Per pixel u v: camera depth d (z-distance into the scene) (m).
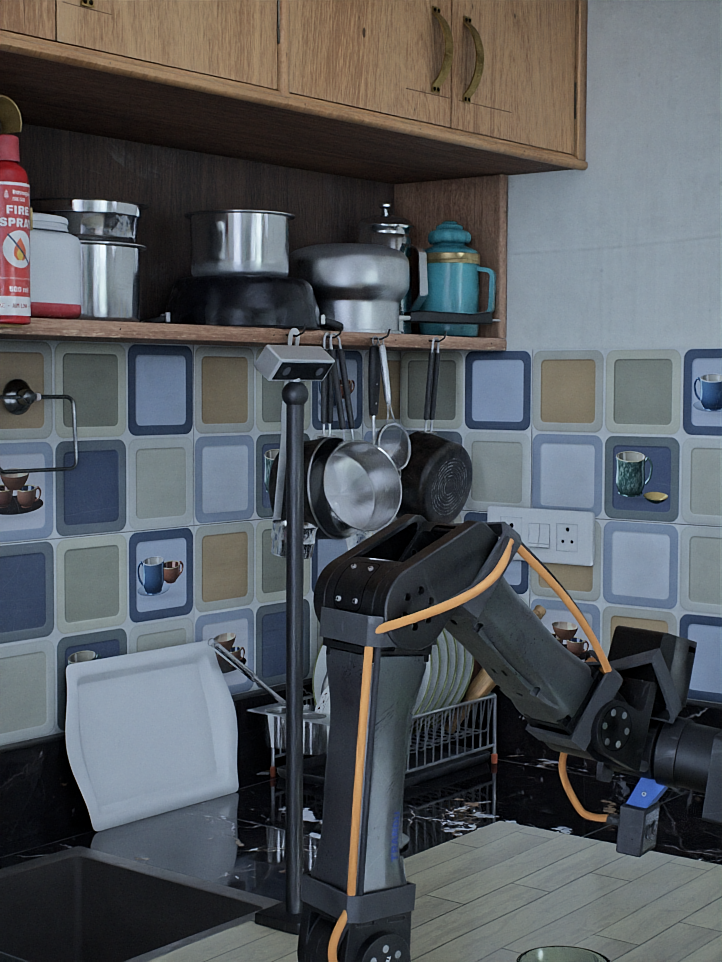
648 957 1.580
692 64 2.720
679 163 2.744
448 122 2.538
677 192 2.749
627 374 2.819
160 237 2.612
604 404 2.851
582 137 2.843
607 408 2.847
